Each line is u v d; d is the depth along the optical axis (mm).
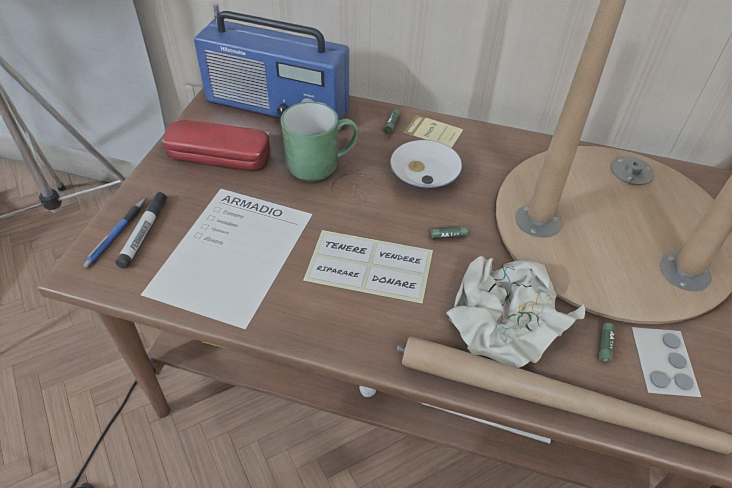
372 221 869
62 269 797
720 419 680
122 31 1131
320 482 1037
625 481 902
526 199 882
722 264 809
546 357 727
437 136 1000
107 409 1116
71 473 1037
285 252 826
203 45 956
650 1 856
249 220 864
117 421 1101
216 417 1110
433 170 933
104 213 866
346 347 730
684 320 763
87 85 1254
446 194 910
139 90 1225
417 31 992
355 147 977
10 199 1466
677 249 824
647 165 936
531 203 826
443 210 888
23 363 1174
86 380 1153
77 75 1243
